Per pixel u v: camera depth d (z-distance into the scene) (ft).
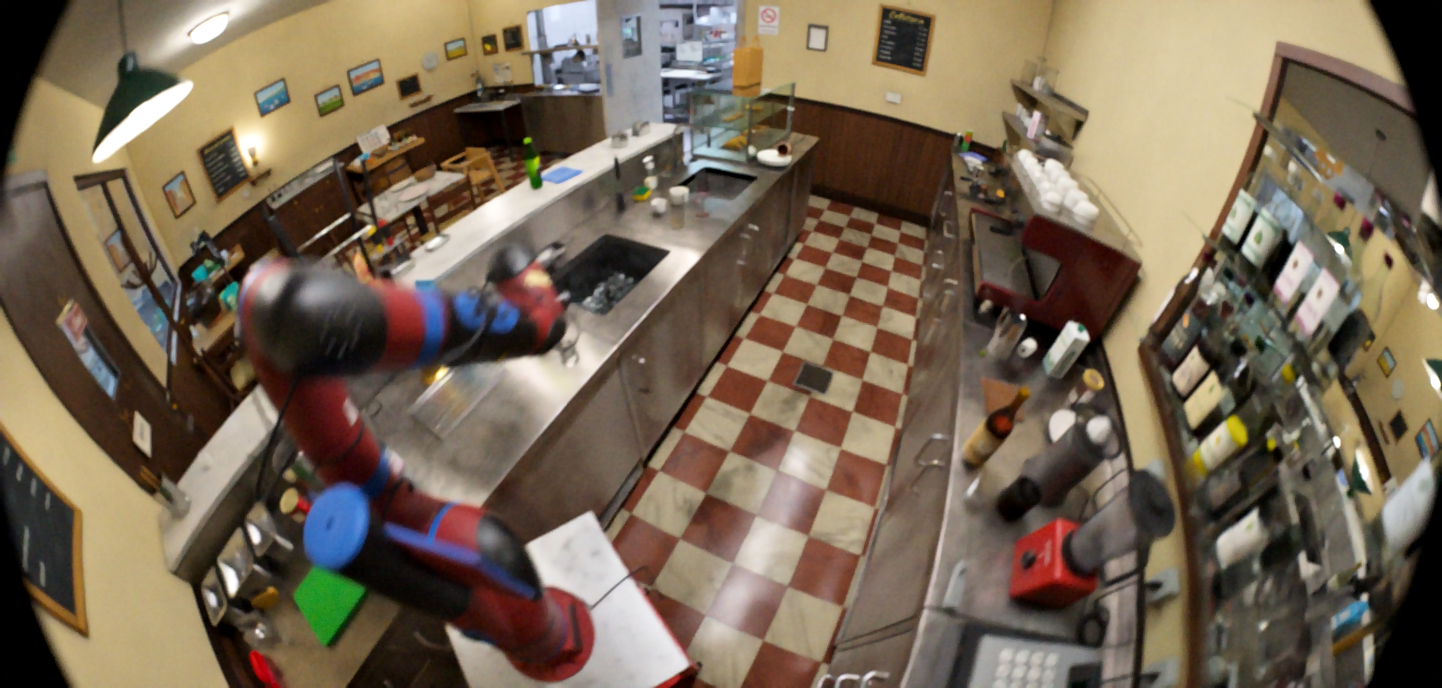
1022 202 3.842
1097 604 1.952
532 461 3.398
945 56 8.549
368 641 1.820
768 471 6.288
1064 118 5.265
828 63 10.217
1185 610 1.212
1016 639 1.752
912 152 10.853
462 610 1.211
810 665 4.188
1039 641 1.702
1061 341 3.543
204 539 1.485
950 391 4.147
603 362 3.916
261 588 1.722
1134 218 3.355
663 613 4.702
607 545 2.673
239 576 1.675
